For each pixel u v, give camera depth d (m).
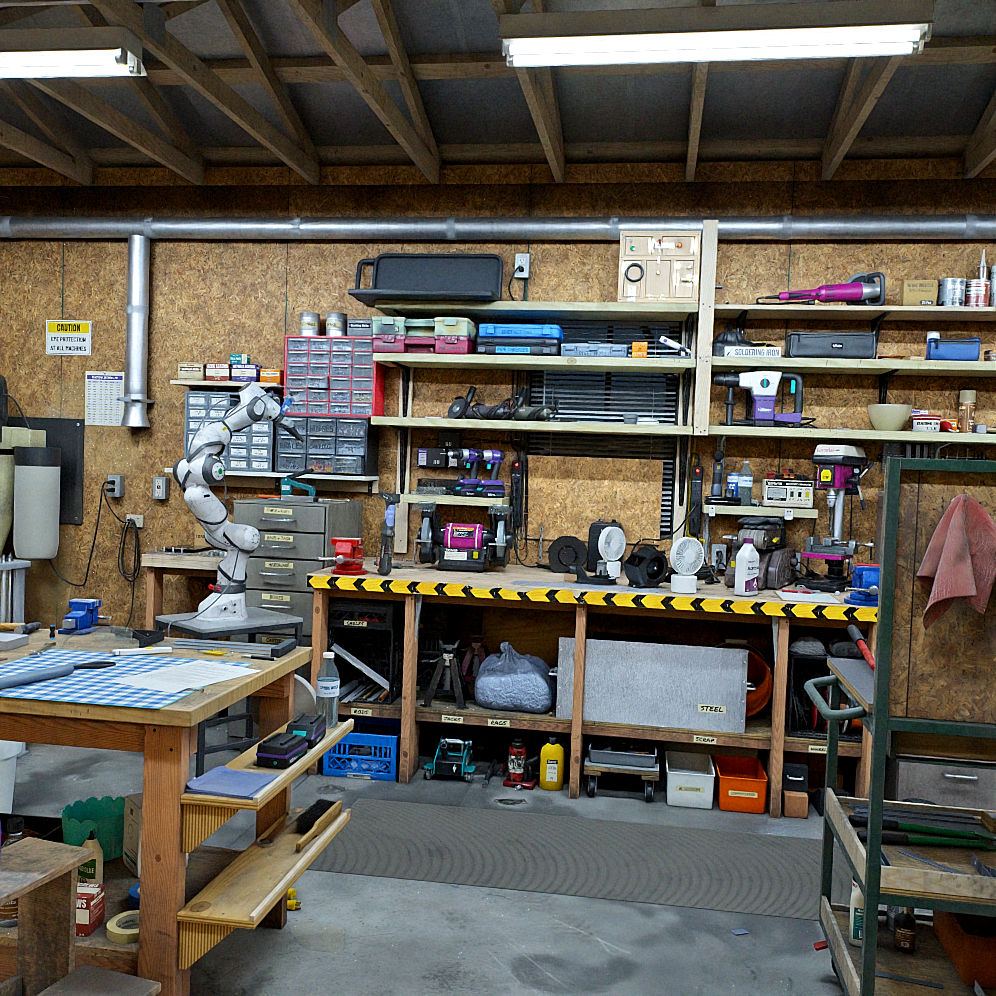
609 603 3.880
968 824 2.516
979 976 2.284
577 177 4.643
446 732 4.836
